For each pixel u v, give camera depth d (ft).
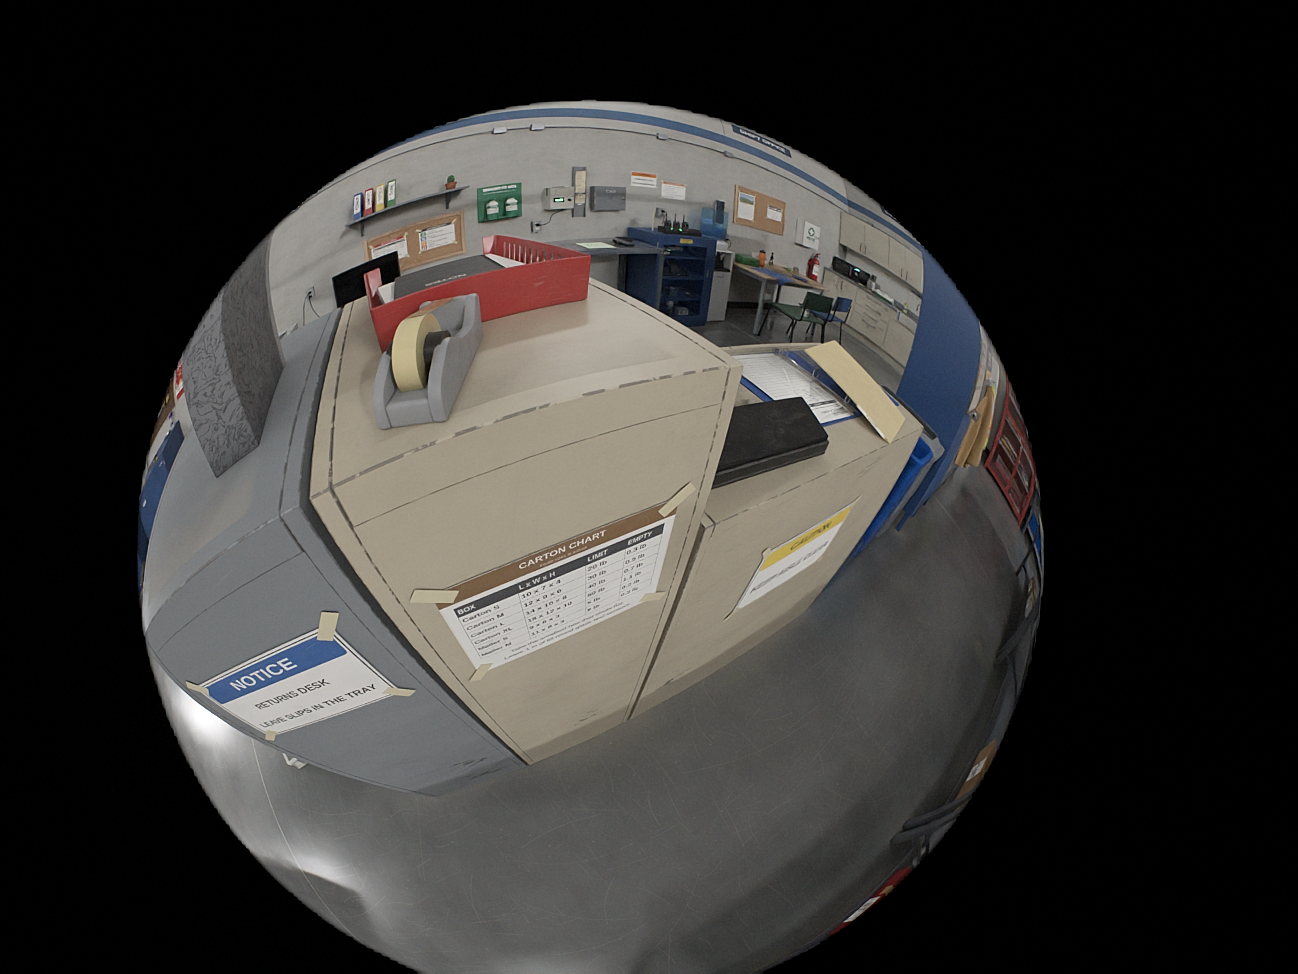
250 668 0.987
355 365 1.152
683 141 5.811
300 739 1.531
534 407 0.924
